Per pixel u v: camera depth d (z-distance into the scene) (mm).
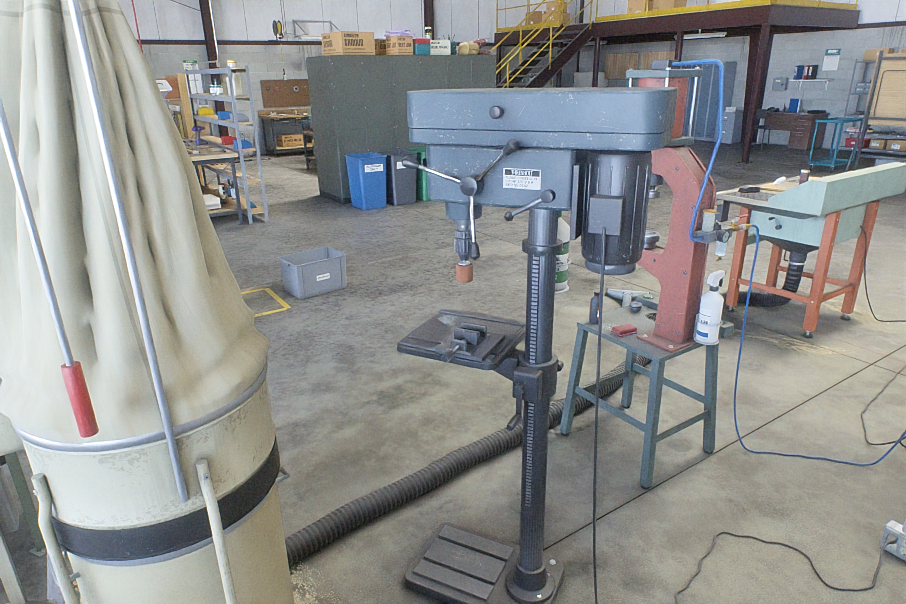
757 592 2101
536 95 1394
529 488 1890
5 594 2161
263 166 12300
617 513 2489
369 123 8428
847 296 4265
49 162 996
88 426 988
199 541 1224
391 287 5178
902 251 5858
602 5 17468
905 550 2212
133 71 1068
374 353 3962
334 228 7209
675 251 2455
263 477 1342
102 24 1022
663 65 2342
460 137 1518
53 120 992
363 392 3479
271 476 1382
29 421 1072
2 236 1046
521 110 1422
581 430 3067
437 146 1598
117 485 1125
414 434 3064
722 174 10247
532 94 1398
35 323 1057
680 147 2424
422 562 2189
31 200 1008
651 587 2131
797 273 4265
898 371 3566
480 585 2085
